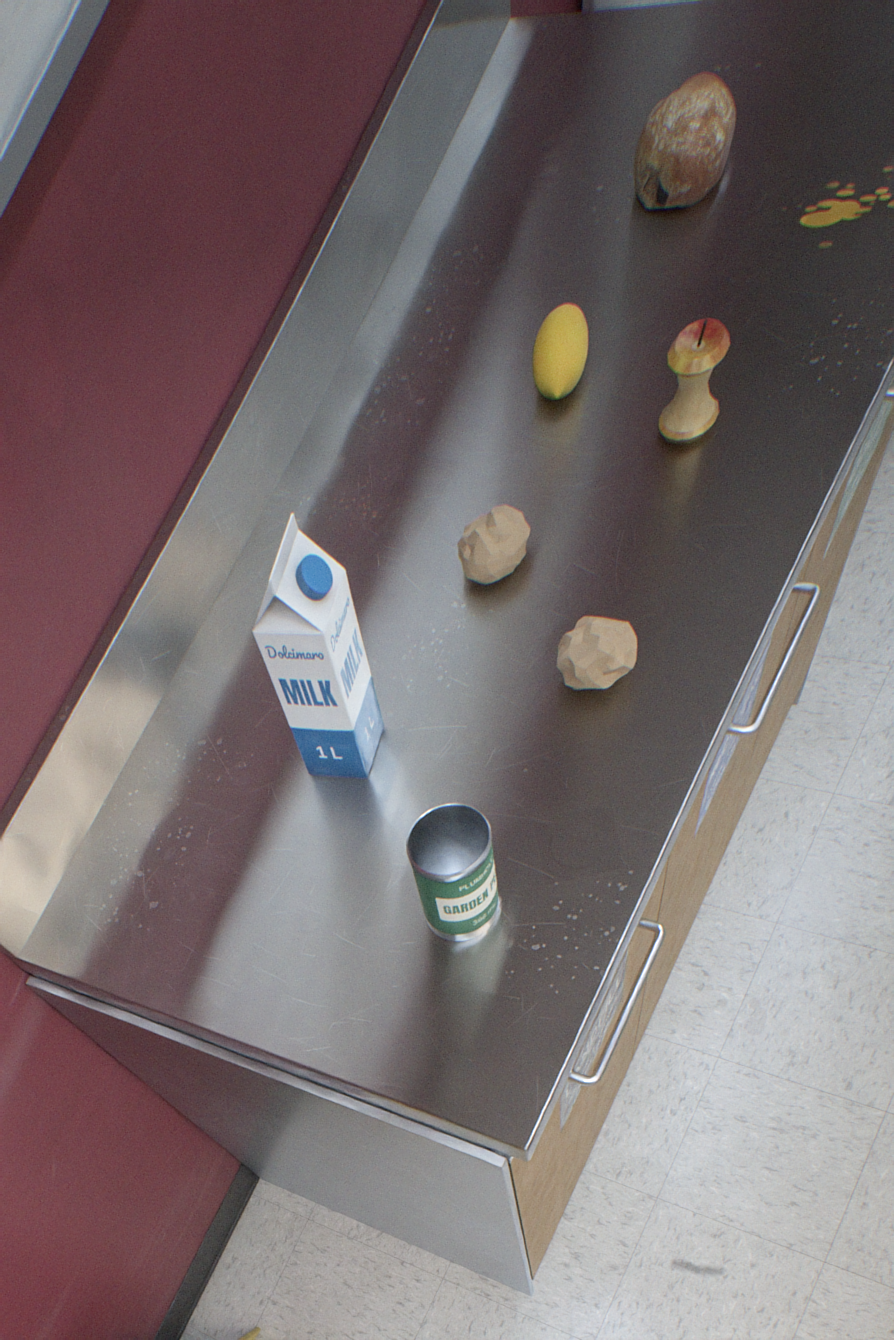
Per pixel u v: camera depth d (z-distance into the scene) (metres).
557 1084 0.806
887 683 1.771
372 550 1.007
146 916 0.964
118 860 0.992
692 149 0.964
